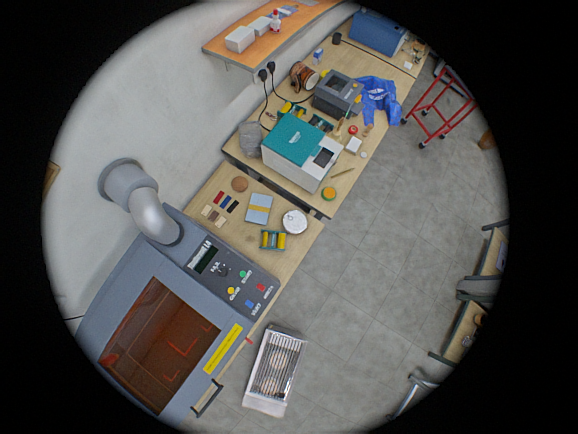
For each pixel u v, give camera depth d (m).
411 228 1.870
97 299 0.697
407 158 2.040
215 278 0.717
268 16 0.617
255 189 1.114
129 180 0.574
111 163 0.574
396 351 1.621
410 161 2.032
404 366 1.588
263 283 0.713
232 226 1.067
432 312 1.691
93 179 0.551
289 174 0.959
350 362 1.610
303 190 1.005
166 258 0.721
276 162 0.927
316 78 1.099
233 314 0.679
